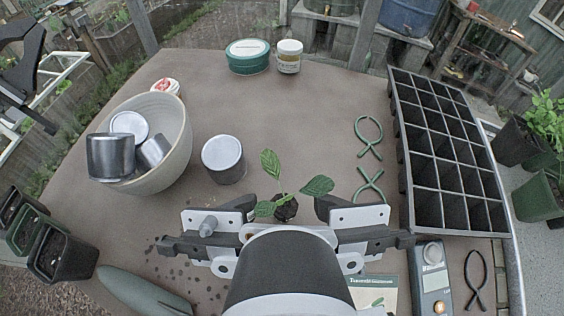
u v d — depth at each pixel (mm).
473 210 240
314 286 58
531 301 155
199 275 216
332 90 421
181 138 223
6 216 158
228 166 255
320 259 75
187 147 244
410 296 201
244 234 104
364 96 417
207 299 199
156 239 235
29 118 1134
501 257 215
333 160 323
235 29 2275
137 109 275
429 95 363
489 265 211
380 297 198
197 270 219
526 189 235
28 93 108
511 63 1619
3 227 143
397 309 193
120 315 166
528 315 144
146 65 475
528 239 218
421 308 175
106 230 230
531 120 242
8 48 1364
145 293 182
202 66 462
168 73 448
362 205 129
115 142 167
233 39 2112
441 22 1614
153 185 209
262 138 342
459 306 183
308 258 74
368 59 1557
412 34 1435
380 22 1545
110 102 389
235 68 428
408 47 1620
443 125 315
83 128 1306
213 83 422
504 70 1376
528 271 185
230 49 423
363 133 357
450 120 330
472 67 1926
